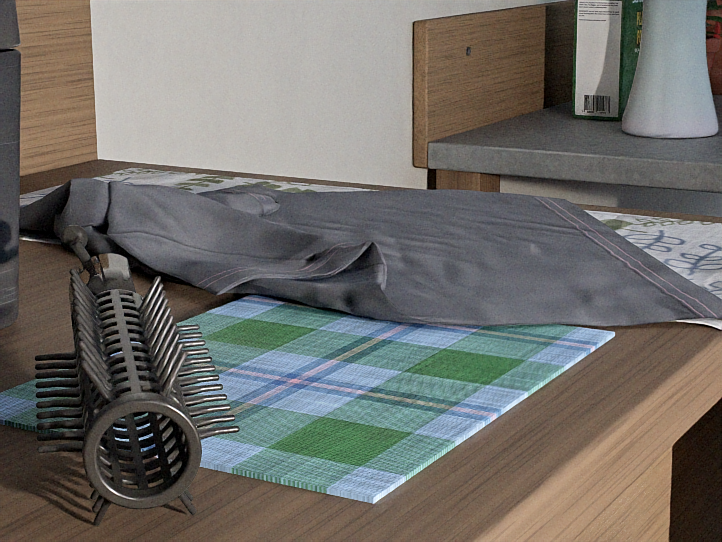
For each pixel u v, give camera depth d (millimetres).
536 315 661
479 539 434
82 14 1096
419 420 530
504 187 1853
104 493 429
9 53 631
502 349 616
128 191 820
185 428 429
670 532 708
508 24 1762
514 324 647
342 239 753
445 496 466
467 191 964
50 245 829
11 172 643
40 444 514
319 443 507
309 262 747
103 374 450
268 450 501
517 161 1560
